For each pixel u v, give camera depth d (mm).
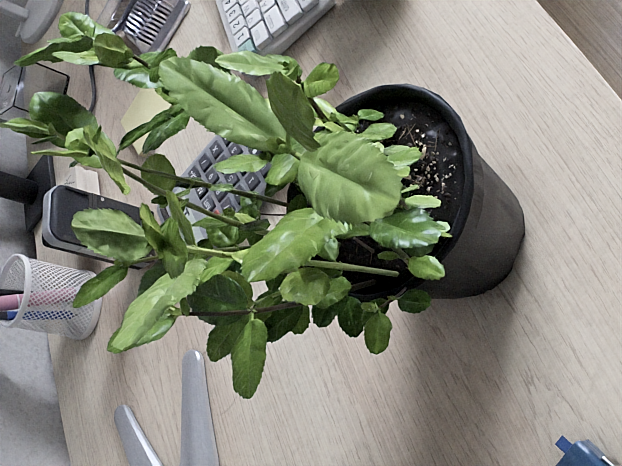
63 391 760
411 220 263
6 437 710
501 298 433
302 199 362
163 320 283
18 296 715
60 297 701
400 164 267
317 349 523
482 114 474
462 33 501
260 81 644
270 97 200
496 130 463
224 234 388
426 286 365
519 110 454
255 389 278
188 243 255
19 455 708
